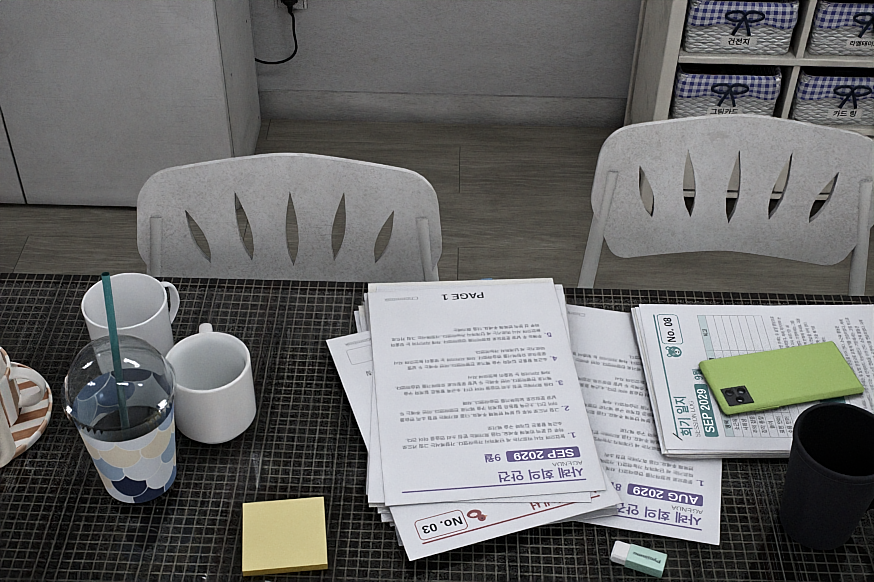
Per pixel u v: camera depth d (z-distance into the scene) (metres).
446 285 1.346
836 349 1.268
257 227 1.494
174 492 1.147
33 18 2.298
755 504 1.146
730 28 2.304
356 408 1.206
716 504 1.138
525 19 2.697
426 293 1.332
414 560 1.093
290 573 1.081
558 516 1.109
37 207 2.621
